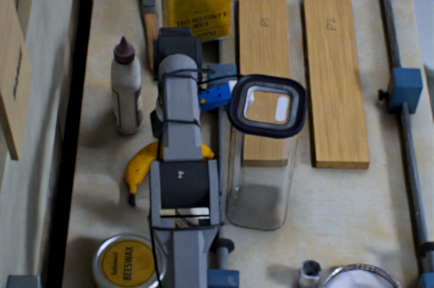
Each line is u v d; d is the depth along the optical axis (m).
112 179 1.620
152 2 1.855
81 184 1.613
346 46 1.788
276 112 1.384
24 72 1.022
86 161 1.641
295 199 1.605
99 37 1.816
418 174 1.643
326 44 1.790
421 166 1.653
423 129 1.702
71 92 1.849
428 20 2.576
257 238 1.557
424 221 1.543
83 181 1.616
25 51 1.026
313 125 1.680
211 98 1.509
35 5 1.300
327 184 1.625
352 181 1.630
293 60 1.793
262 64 1.756
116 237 1.491
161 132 1.246
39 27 1.337
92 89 1.738
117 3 1.872
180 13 1.689
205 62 1.785
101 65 1.774
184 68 1.355
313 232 1.567
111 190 1.607
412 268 1.531
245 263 1.529
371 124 1.706
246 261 1.531
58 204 1.698
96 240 1.547
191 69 1.346
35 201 1.328
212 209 1.174
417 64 1.795
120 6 1.867
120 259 1.469
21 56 1.001
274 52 1.774
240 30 1.806
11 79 0.951
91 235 1.553
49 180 1.588
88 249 1.537
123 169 1.633
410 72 1.678
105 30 1.827
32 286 1.131
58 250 1.708
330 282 1.510
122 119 1.644
